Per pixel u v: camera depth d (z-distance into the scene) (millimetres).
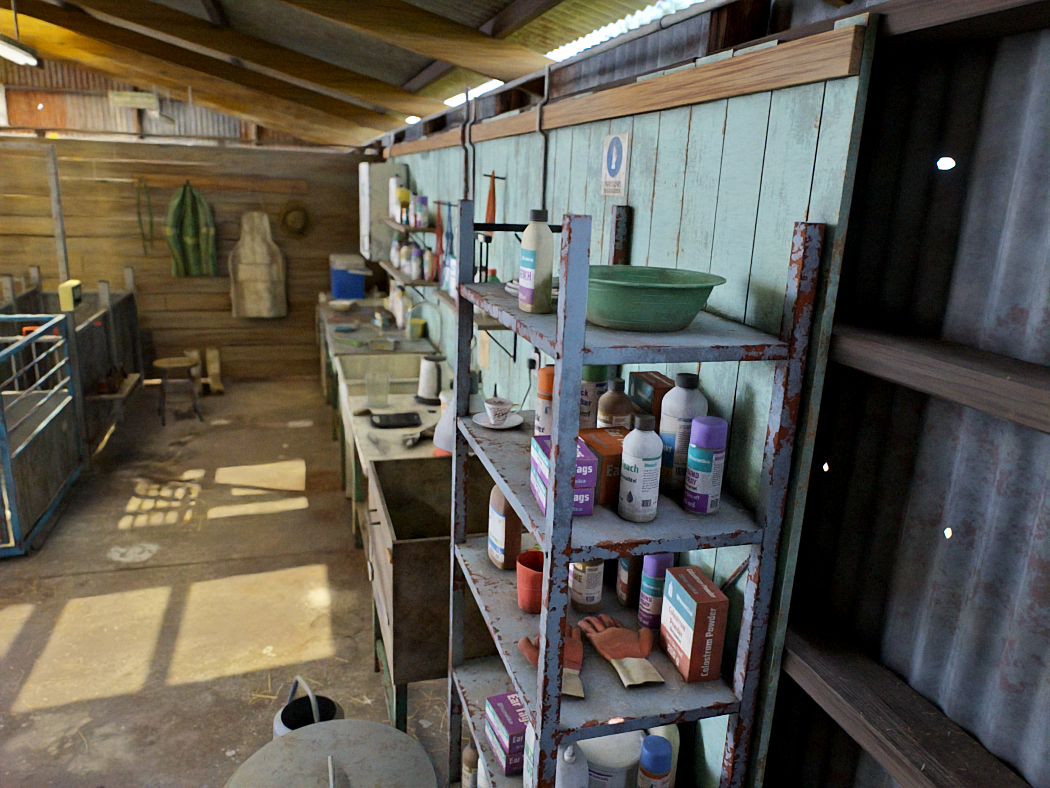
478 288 1796
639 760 1602
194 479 4723
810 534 1600
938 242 1250
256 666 2955
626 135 1955
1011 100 1119
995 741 1171
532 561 1783
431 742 2594
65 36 7380
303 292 6971
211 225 6374
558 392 1188
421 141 4793
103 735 2562
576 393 1189
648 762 1562
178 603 3362
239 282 6663
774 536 1377
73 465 4525
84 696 2747
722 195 1536
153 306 6574
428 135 4807
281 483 4718
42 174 6086
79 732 2567
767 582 1401
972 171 1185
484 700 2019
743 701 1464
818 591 1577
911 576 1331
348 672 2942
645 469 1349
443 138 4121
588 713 1414
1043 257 1082
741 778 1518
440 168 4351
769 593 1409
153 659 2971
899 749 1174
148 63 7630
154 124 11031
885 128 1347
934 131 1261
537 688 1355
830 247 1235
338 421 5185
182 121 11123
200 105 10947
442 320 4137
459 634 2135
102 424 5279
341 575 3657
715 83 1505
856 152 1193
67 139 6071
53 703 2704
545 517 1382
